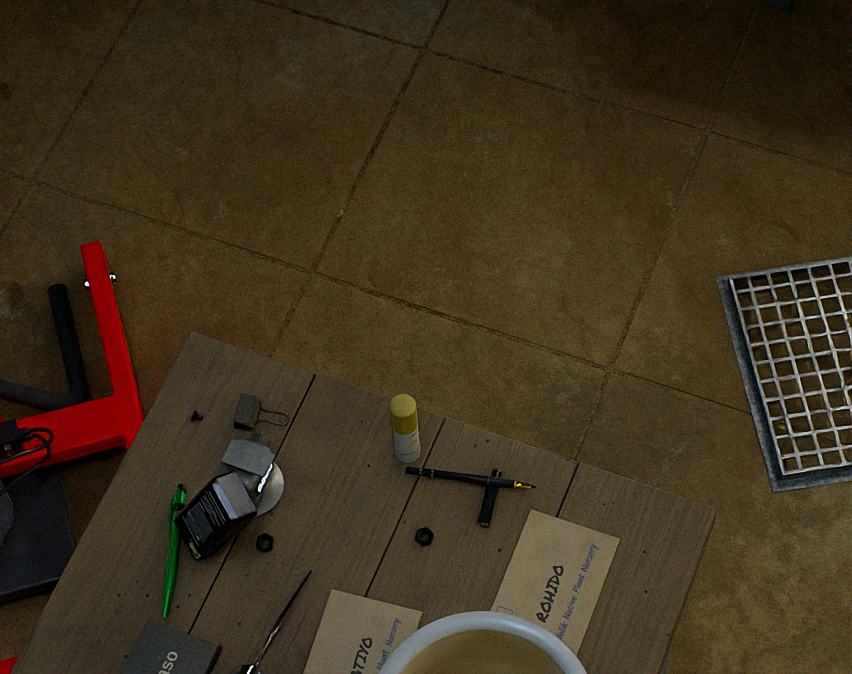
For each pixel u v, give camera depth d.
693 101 3.127
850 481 2.791
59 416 2.791
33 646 1.897
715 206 3.027
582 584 1.904
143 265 3.012
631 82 3.149
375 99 3.152
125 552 1.942
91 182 3.092
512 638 1.741
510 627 1.713
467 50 3.193
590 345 2.915
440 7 3.239
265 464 1.907
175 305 2.975
